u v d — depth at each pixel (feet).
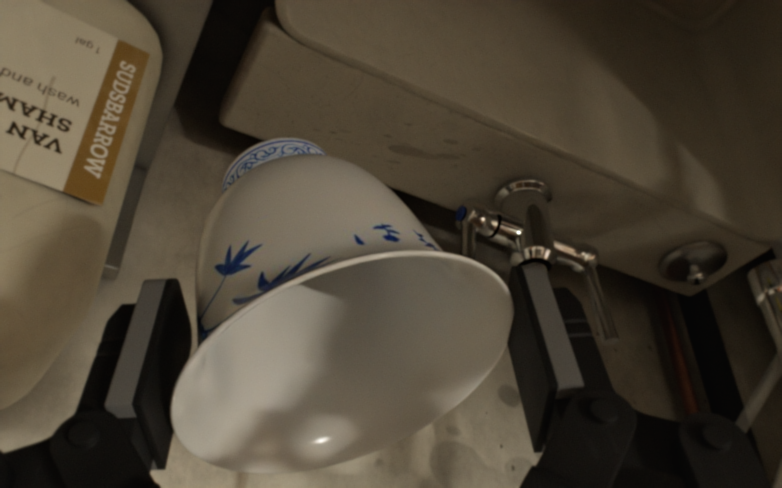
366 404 0.613
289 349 0.632
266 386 0.595
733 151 2.487
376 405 0.613
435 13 1.983
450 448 1.970
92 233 1.154
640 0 2.712
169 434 0.481
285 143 0.608
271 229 0.479
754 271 1.276
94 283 1.166
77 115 1.194
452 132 1.914
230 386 0.558
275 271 0.448
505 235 1.955
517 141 1.943
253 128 1.902
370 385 0.619
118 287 1.734
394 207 0.519
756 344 3.066
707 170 2.332
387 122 1.884
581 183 2.082
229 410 0.544
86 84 1.238
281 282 0.427
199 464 1.602
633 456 0.407
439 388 0.600
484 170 2.036
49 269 1.067
